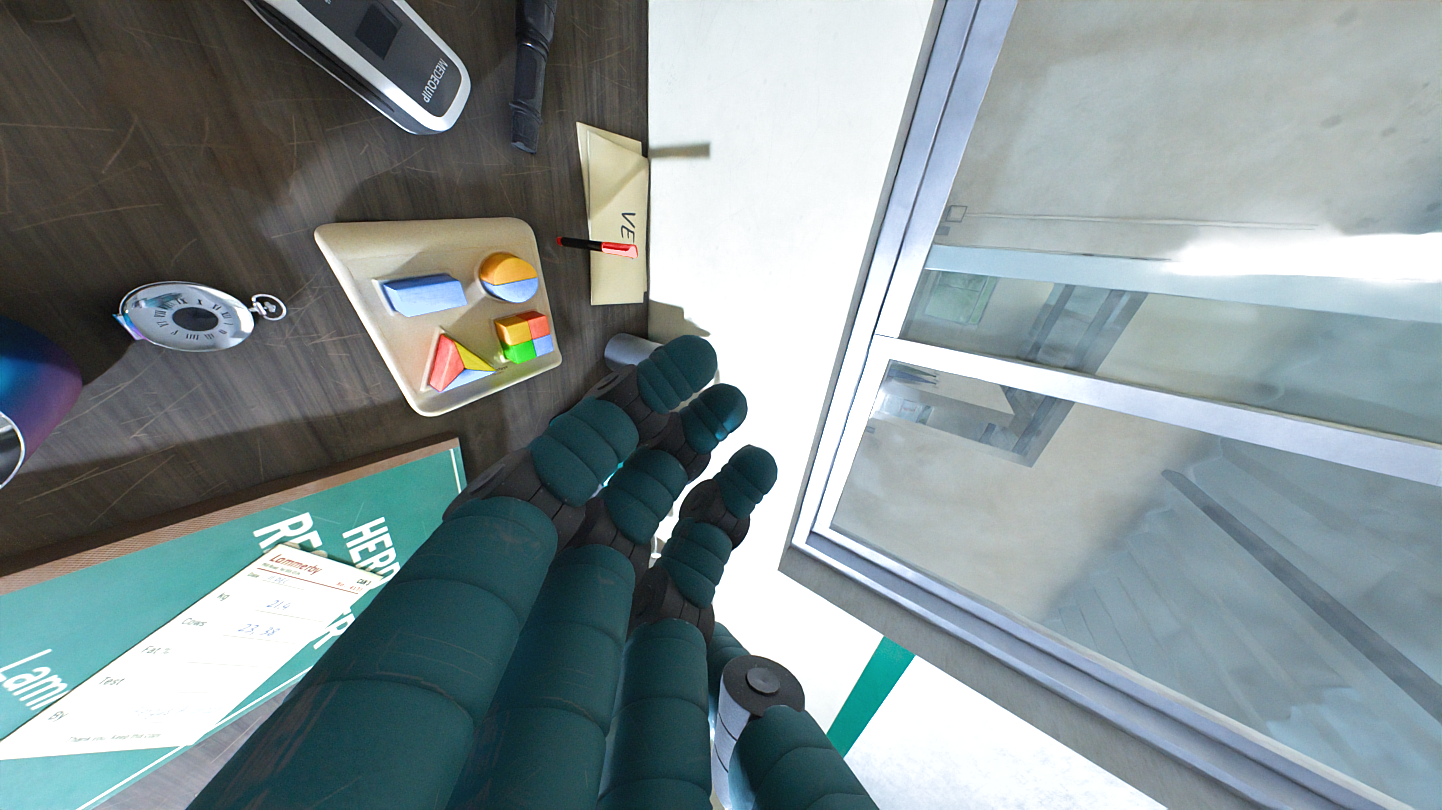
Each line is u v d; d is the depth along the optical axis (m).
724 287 0.497
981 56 0.332
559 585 0.053
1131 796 0.414
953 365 0.432
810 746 0.052
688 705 0.052
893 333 0.459
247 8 0.204
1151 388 0.348
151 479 0.227
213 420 0.240
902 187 0.394
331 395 0.288
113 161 0.186
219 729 0.278
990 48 0.327
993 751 0.504
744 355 0.518
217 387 0.238
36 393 0.154
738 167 0.427
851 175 0.362
